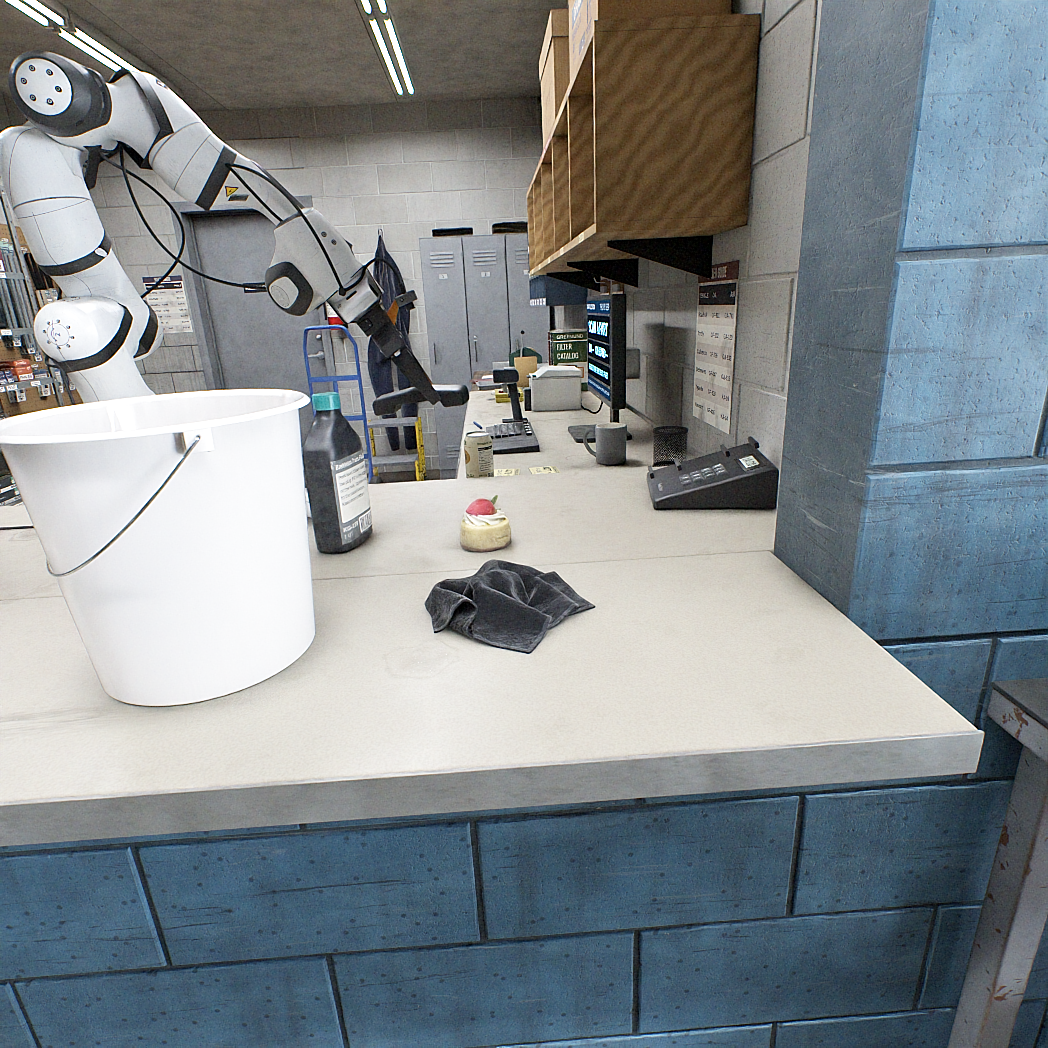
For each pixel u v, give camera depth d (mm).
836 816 793
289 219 1001
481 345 4777
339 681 627
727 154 1212
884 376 618
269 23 3278
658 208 1236
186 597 563
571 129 1509
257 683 631
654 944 849
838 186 671
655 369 2019
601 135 1191
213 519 553
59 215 974
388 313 1094
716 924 848
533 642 675
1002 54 535
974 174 564
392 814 506
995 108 548
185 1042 867
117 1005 839
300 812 502
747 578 805
